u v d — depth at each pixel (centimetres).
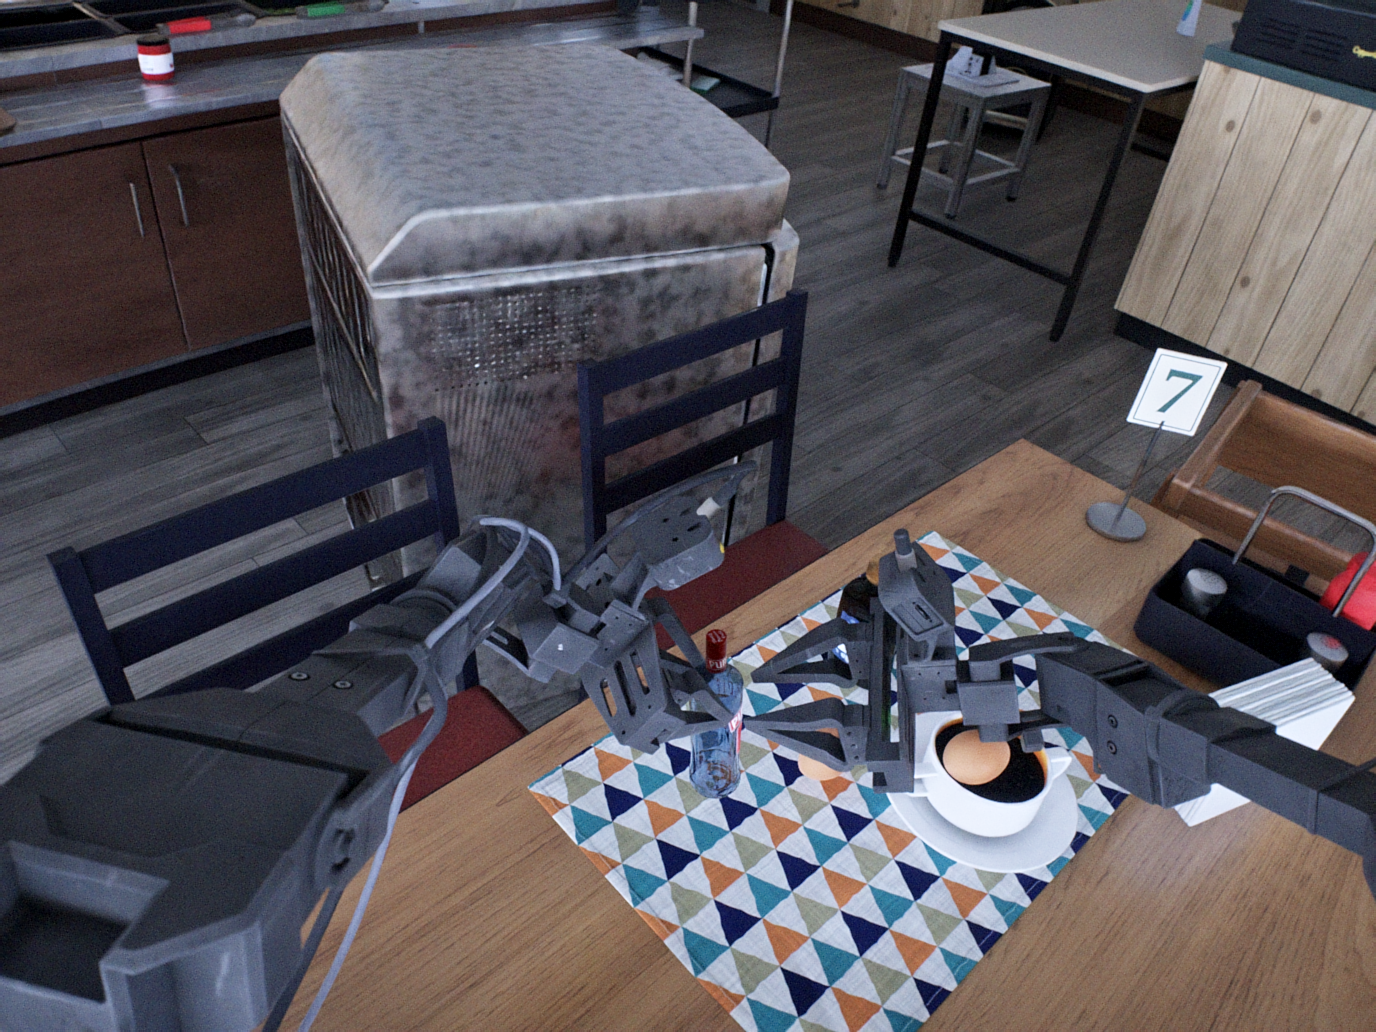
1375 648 97.3
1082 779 90.0
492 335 133.9
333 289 163.8
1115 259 381.9
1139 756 56.5
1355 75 252.3
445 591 49.7
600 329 140.3
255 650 105.4
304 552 104.4
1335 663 92.6
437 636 42.3
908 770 62.3
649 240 136.7
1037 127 402.6
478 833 80.8
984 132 495.3
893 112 402.1
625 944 74.6
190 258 238.9
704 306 145.6
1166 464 272.0
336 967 46.1
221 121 229.4
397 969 71.7
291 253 255.7
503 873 78.2
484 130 146.0
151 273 234.4
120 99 196.8
